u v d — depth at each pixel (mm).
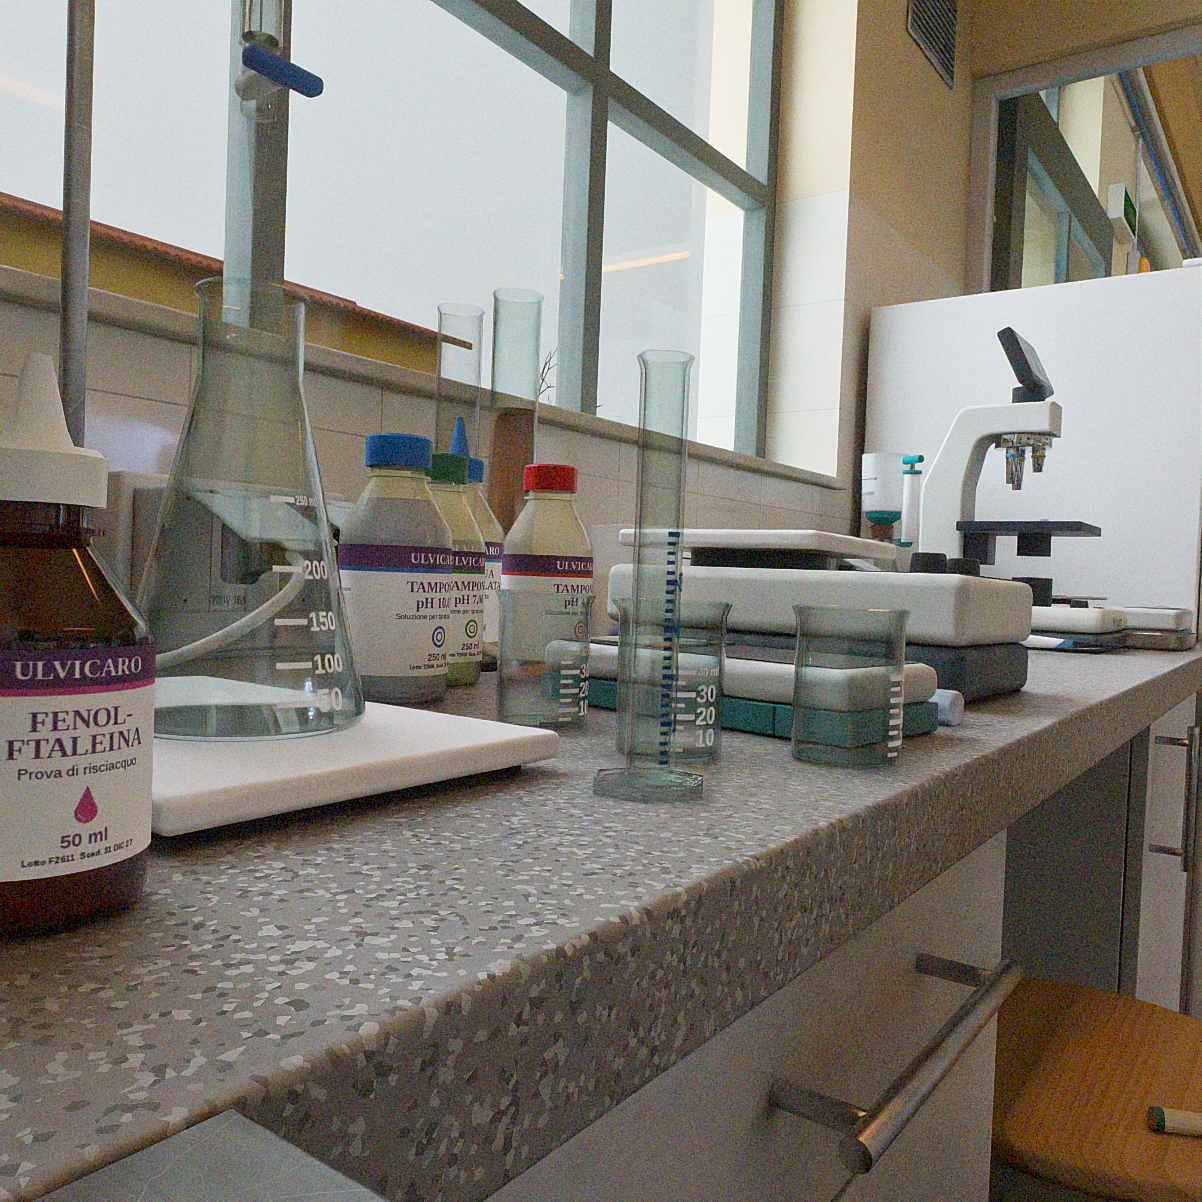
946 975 478
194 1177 113
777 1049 361
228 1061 139
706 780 345
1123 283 1634
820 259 1863
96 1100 128
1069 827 1189
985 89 2388
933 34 2123
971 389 1775
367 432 944
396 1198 155
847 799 324
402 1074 154
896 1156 476
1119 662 1014
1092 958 1174
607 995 199
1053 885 1199
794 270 1894
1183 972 1593
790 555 676
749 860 251
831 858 290
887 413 1864
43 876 180
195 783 248
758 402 1895
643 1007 210
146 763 199
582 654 443
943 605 567
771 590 630
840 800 322
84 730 183
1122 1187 628
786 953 267
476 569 593
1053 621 1153
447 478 590
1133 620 1420
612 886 224
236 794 247
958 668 563
